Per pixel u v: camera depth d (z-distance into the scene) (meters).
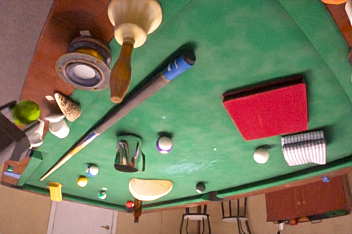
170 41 0.444
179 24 0.407
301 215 2.557
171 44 0.450
